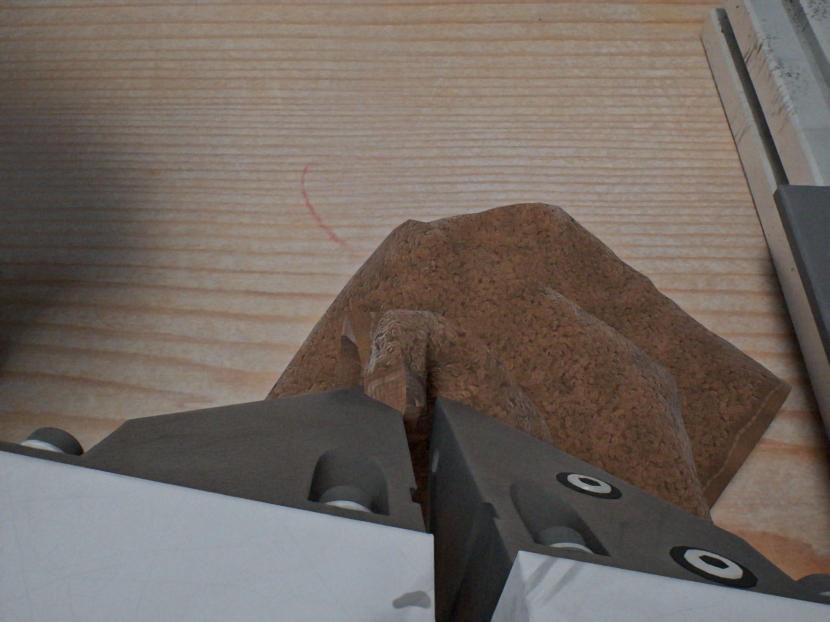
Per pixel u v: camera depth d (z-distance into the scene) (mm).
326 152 294
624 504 83
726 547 75
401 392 107
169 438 71
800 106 251
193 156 294
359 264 263
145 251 266
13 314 251
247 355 242
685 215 275
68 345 244
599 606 55
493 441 100
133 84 319
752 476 218
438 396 130
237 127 303
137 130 302
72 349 243
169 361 241
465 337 127
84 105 311
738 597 59
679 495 177
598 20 343
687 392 221
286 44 334
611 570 59
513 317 200
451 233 243
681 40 335
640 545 70
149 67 325
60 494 52
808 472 218
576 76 320
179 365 240
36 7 352
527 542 64
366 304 218
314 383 215
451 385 129
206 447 71
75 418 229
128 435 69
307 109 309
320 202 279
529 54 329
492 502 73
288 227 272
